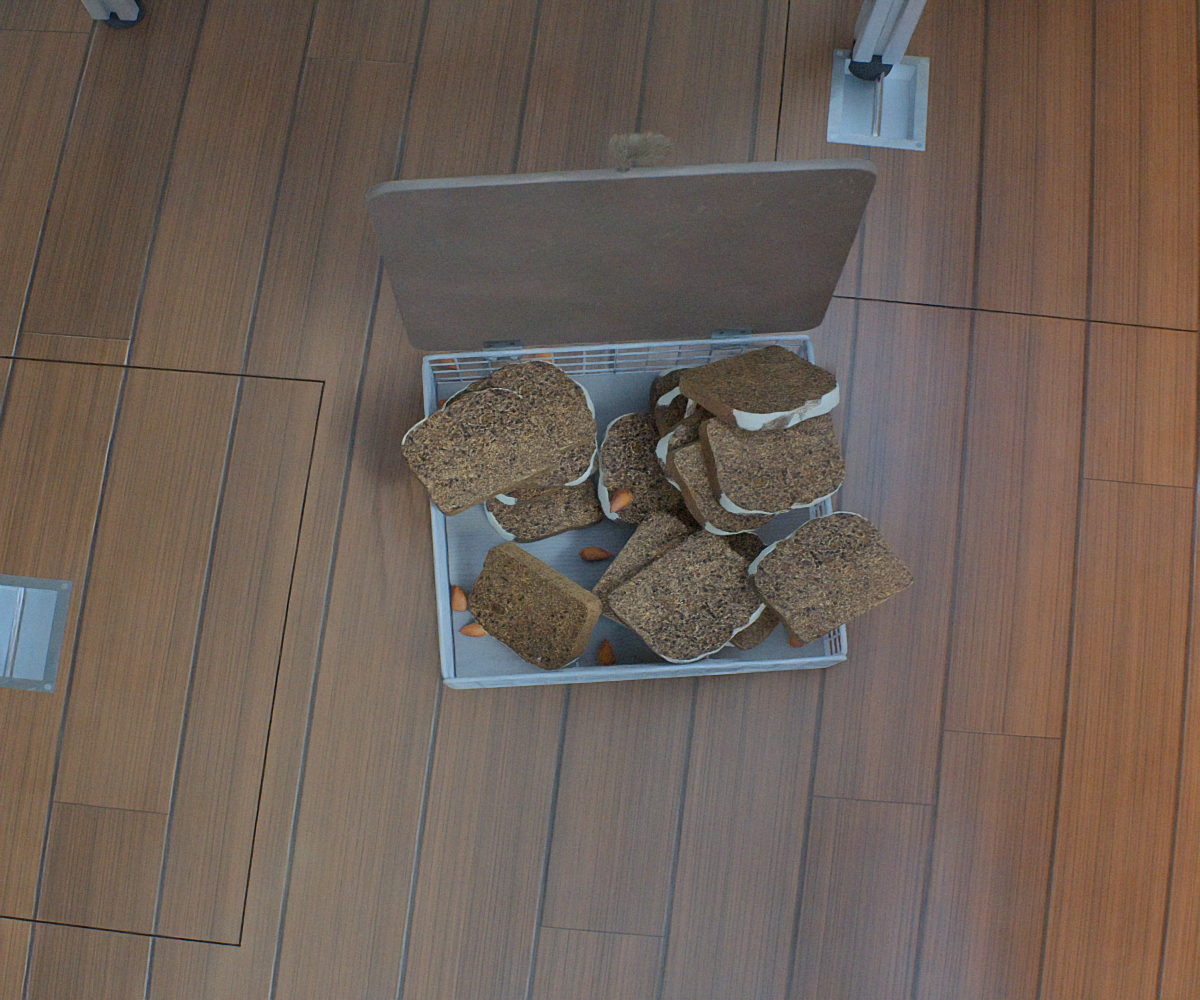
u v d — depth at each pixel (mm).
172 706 1340
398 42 1469
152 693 1342
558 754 1333
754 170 1003
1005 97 1459
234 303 1414
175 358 1403
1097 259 1426
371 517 1374
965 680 1346
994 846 1317
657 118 1452
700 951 1299
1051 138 1451
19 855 1312
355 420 1392
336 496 1378
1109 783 1328
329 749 1333
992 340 1409
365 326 1410
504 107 1454
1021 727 1338
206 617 1356
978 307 1415
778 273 1173
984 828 1320
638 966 1296
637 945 1300
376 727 1337
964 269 1423
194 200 1435
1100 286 1420
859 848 1317
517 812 1322
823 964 1296
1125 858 1314
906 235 1429
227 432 1390
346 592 1361
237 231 1429
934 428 1392
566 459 1299
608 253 1119
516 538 1341
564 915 1305
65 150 1446
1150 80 1464
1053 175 1443
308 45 1468
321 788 1326
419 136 1448
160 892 1307
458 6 1477
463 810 1323
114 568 1364
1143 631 1355
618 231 1082
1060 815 1322
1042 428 1392
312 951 1297
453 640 1337
